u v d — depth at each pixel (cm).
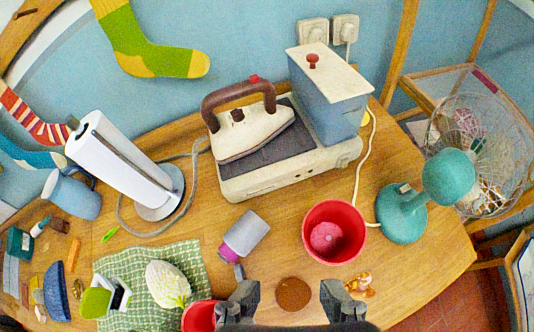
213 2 32.5
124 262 39.0
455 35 50.5
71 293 34.0
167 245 40.4
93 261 39.8
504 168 12.4
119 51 28.1
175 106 51.3
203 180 48.4
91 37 27.1
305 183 43.5
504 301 42.4
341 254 31.2
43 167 38.5
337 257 30.4
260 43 44.0
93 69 32.9
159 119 52.8
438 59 62.0
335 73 30.7
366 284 29.4
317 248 35.0
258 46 44.5
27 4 10.8
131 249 40.7
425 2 38.1
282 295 30.4
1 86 15.5
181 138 57.9
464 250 26.6
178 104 51.2
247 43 43.1
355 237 30.1
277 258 36.0
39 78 25.6
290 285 31.1
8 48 13.5
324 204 31.4
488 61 51.4
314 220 34.7
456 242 28.2
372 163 42.9
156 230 43.0
